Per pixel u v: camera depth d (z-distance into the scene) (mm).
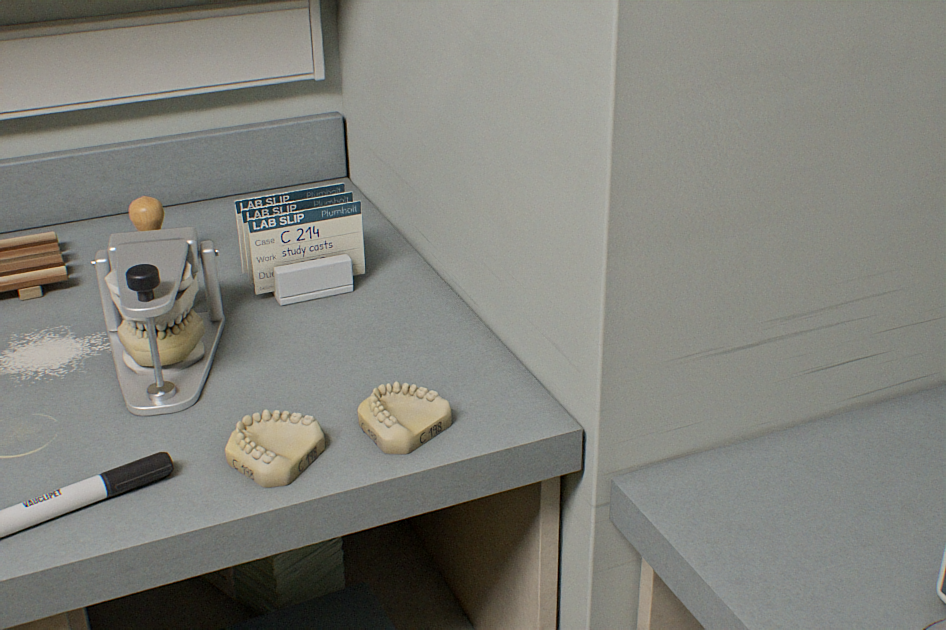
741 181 828
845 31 808
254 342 1007
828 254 894
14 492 821
